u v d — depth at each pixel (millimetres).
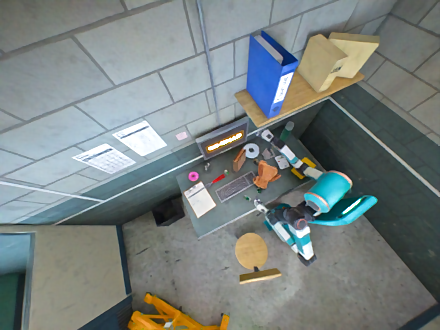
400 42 1017
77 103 652
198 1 524
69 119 691
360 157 1636
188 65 722
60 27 461
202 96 909
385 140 1350
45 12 428
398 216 1540
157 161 1266
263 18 692
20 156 735
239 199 1450
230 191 1474
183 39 625
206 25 620
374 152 1481
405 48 1009
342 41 815
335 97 1598
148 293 1794
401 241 1628
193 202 1477
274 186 1467
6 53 458
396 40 1030
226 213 1409
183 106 910
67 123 702
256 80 834
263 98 843
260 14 673
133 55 597
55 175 924
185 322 1621
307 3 722
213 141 1200
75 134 763
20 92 544
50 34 464
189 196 1505
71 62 536
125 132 883
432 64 937
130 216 2065
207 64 758
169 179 1643
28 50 471
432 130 1060
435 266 1428
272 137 1246
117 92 685
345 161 1834
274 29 758
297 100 927
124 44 558
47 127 679
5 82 507
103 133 827
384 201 1606
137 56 605
